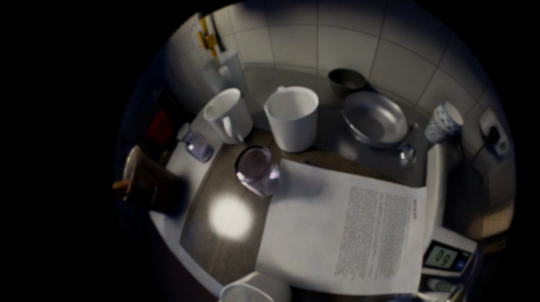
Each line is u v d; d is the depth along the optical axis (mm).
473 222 164
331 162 281
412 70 238
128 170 126
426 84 247
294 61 360
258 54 356
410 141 303
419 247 194
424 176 274
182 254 214
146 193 154
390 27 163
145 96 670
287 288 187
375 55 255
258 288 132
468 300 551
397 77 281
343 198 258
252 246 231
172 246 217
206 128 323
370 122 312
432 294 135
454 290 97
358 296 199
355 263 220
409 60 218
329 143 297
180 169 284
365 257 224
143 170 143
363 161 284
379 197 258
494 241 511
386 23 157
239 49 339
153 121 525
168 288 735
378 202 255
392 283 203
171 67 412
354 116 311
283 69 402
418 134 312
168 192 224
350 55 285
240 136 274
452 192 187
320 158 284
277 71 396
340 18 189
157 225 229
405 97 322
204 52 343
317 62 342
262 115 326
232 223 243
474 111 193
